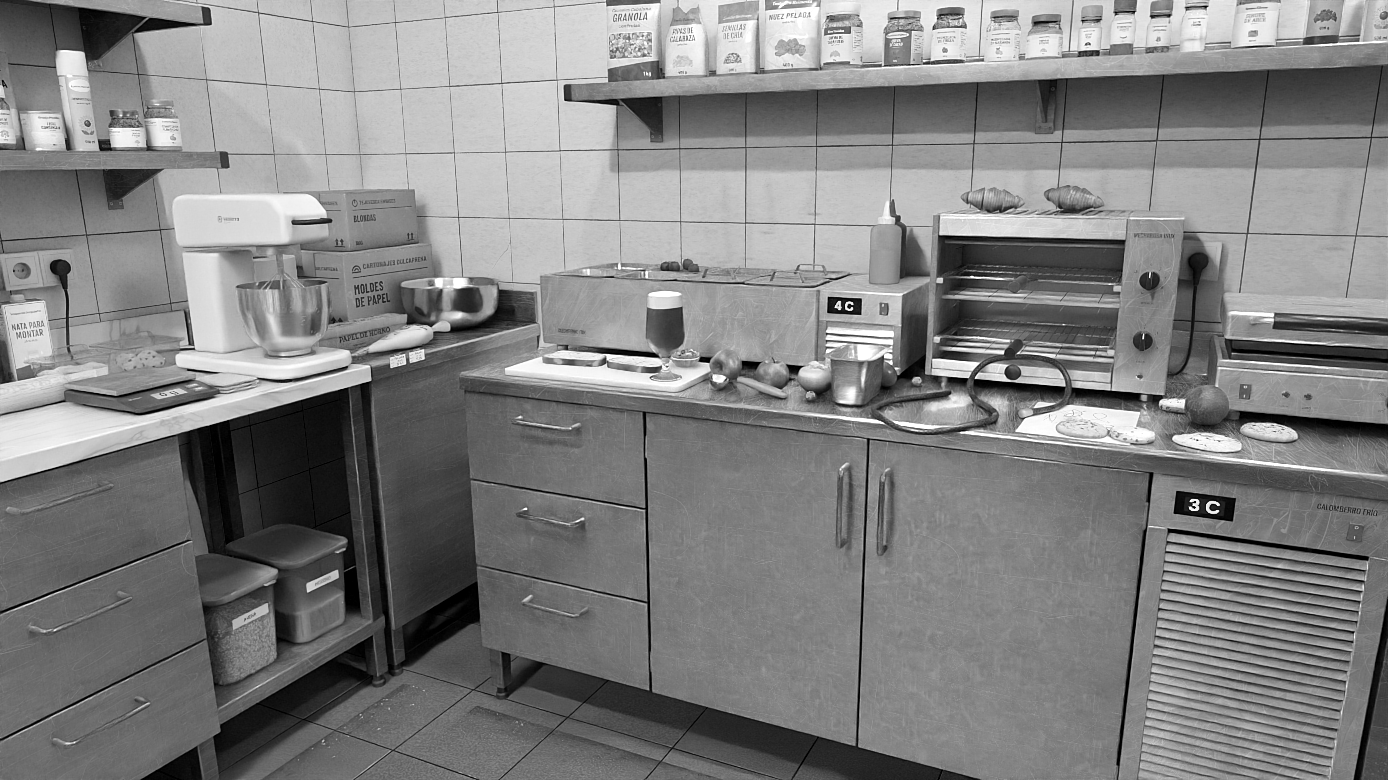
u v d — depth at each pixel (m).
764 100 2.494
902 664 1.915
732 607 2.067
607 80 2.685
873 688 1.957
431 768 2.198
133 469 1.836
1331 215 1.998
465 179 2.983
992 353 2.090
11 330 2.141
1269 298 1.873
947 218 2.000
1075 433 1.672
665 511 2.090
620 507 2.142
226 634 2.148
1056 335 2.215
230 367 2.209
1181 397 1.958
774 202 2.544
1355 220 1.981
